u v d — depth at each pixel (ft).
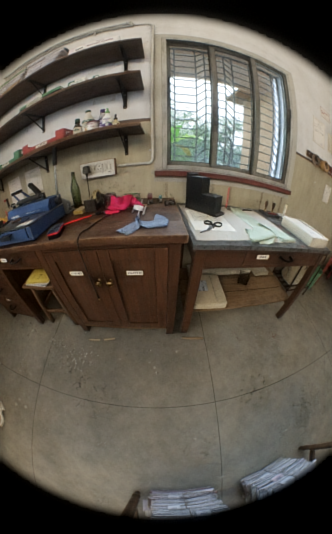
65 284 2.314
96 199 2.727
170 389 2.385
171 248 1.934
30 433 0.895
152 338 3.335
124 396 2.232
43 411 1.528
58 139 1.621
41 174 2.567
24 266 2.035
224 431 1.532
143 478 0.726
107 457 1.067
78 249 1.735
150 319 3.021
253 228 2.307
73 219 2.342
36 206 1.950
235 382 2.361
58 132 1.527
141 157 2.668
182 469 0.922
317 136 1.587
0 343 2.465
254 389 2.138
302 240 2.039
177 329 3.523
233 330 3.399
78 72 0.974
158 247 1.924
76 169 2.676
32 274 2.701
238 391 2.186
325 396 1.185
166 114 2.051
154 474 0.830
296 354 2.505
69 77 1.010
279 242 1.952
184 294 3.500
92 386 2.315
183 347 3.141
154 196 3.241
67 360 2.691
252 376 2.389
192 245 1.869
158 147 2.535
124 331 3.464
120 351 3.042
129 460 1.085
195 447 1.336
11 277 2.363
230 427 1.578
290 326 3.206
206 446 1.322
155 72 1.311
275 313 3.646
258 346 2.948
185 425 1.754
